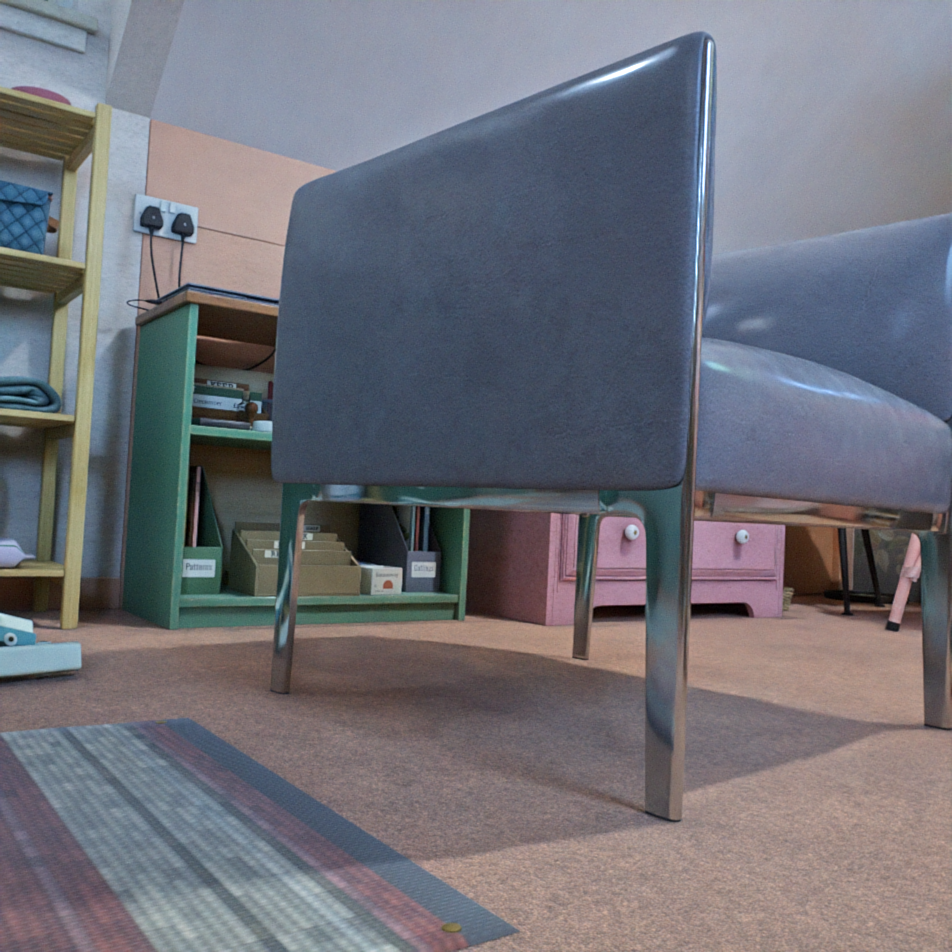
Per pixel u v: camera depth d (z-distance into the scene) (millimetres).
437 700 1305
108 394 2167
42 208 1807
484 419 1006
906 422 1177
